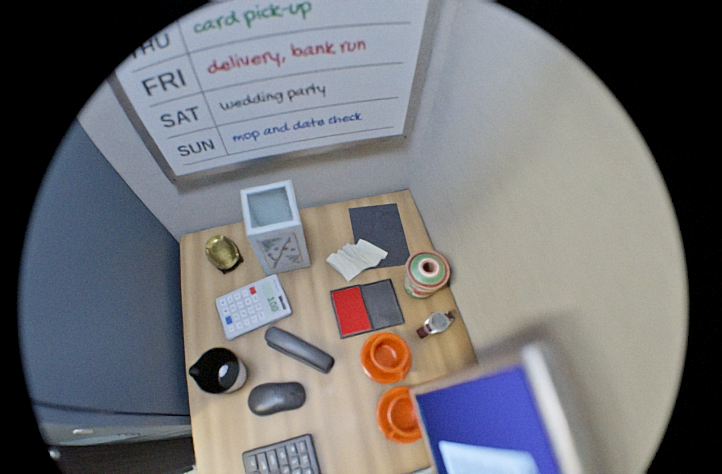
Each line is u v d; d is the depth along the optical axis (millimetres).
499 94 365
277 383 553
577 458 165
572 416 175
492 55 349
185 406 575
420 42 411
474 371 261
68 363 307
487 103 394
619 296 273
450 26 401
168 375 541
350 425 556
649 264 232
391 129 565
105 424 348
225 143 499
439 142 559
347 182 694
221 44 347
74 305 337
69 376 304
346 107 497
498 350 531
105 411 359
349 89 465
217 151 509
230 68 383
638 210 230
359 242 691
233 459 528
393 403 508
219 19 313
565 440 170
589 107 245
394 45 409
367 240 699
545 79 284
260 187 547
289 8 327
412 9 358
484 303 544
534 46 277
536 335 419
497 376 226
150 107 395
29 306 257
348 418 561
